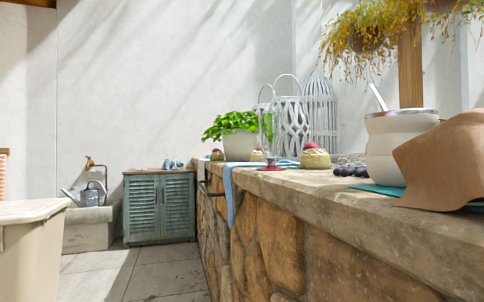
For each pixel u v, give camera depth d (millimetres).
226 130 1198
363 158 1947
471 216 177
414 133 286
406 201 210
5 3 2231
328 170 605
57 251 1317
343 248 307
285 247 439
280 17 2889
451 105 3494
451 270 160
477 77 3504
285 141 1438
